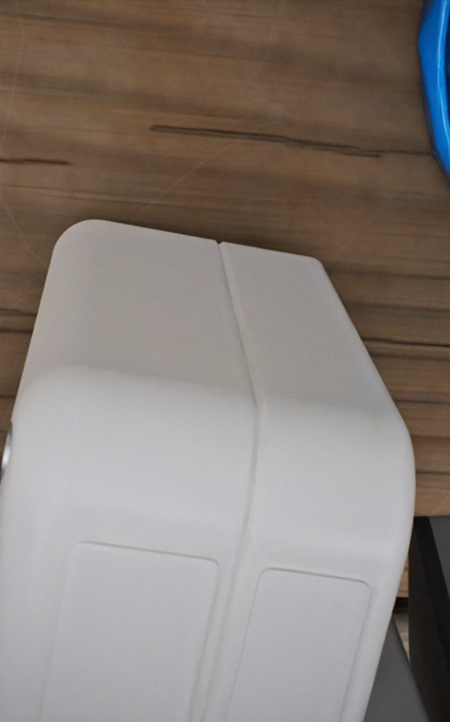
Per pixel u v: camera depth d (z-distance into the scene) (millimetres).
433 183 149
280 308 120
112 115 144
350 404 98
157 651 93
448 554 119
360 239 151
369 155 147
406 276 153
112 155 145
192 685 94
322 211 149
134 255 127
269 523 90
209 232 149
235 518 90
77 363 95
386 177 148
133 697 94
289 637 93
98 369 94
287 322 116
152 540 90
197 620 92
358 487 92
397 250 152
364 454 93
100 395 91
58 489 88
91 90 143
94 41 141
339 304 125
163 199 147
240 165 147
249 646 93
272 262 136
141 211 148
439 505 164
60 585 91
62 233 148
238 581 92
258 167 147
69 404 90
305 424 94
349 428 94
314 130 146
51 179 146
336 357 109
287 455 91
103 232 134
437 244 152
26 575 90
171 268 126
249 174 147
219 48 142
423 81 142
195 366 99
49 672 92
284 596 92
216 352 103
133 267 123
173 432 91
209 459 90
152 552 90
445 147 137
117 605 91
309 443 92
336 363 107
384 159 148
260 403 95
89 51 141
